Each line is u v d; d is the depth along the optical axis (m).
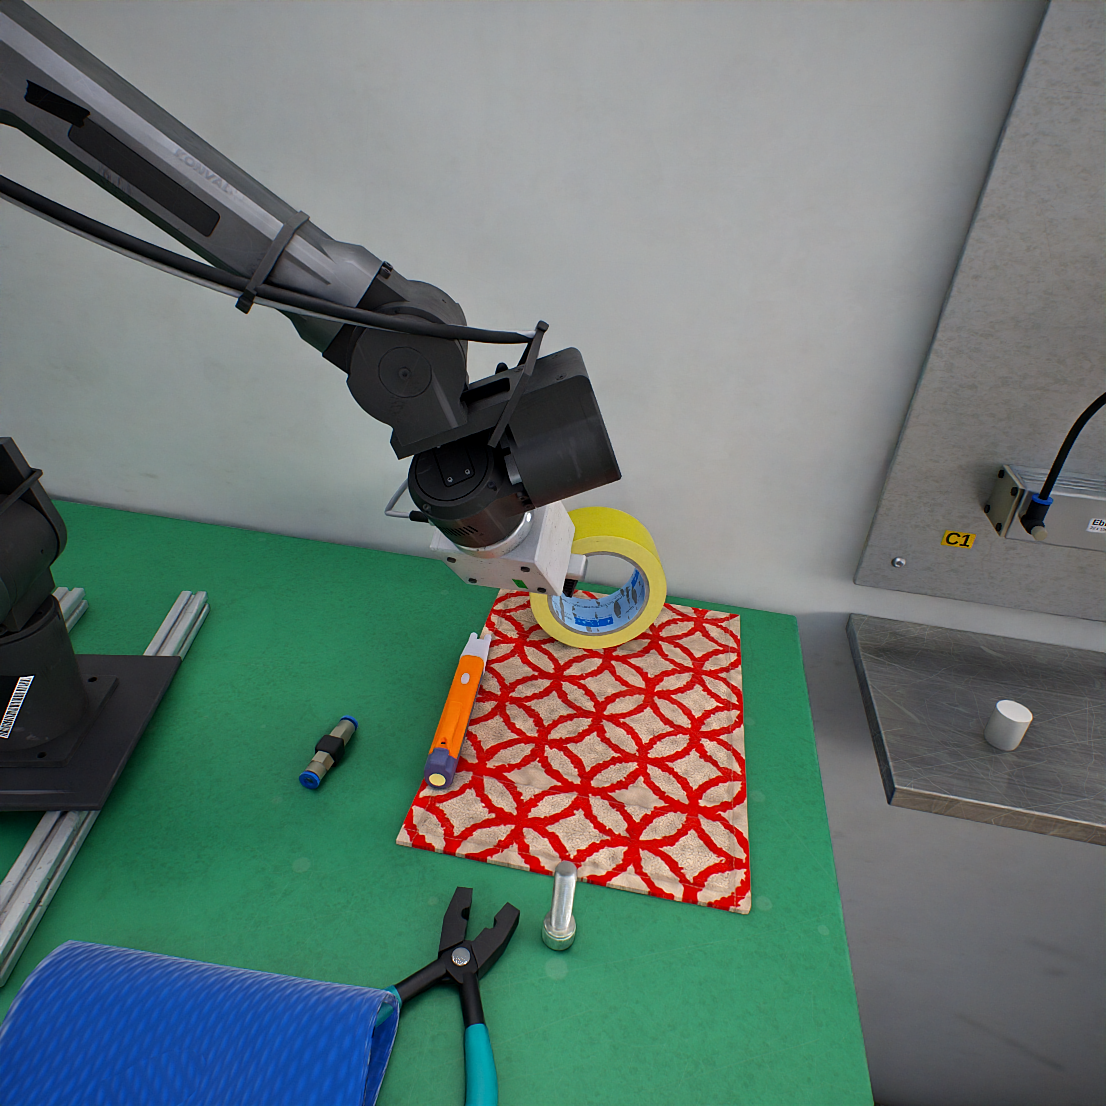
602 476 0.441
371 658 0.651
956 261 0.600
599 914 0.472
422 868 0.489
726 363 0.665
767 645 0.706
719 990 0.440
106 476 0.829
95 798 0.485
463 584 0.751
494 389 0.450
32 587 0.486
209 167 0.359
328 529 0.817
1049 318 0.590
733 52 0.558
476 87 0.595
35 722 0.502
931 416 0.639
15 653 0.475
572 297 0.659
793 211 0.600
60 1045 0.378
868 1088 0.405
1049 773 0.600
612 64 0.573
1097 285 0.575
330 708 0.599
